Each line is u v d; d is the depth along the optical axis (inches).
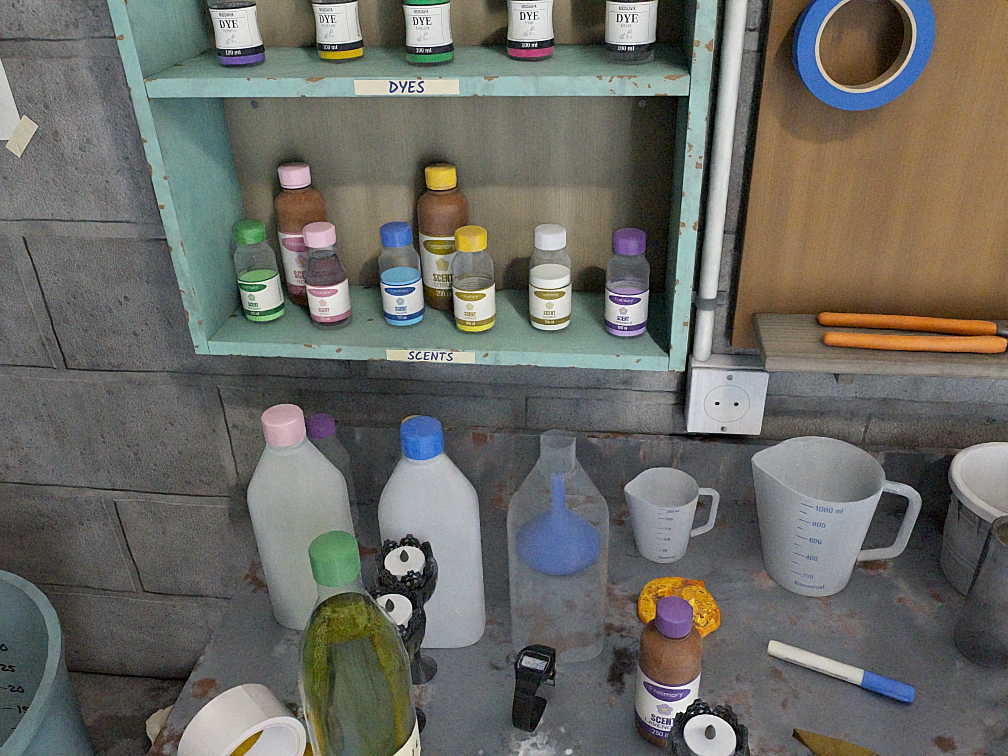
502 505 42.21
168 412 44.26
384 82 28.23
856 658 33.50
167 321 41.34
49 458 47.01
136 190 37.94
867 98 29.54
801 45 29.08
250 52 30.07
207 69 30.29
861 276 34.93
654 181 34.54
